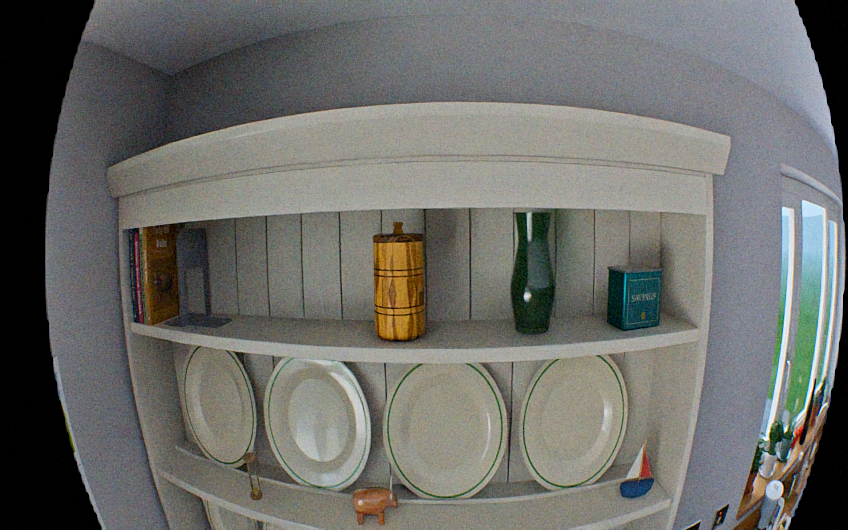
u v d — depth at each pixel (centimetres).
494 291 77.6
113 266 59.2
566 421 77.1
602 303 77.4
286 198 58.3
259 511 64.0
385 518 68.8
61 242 35.2
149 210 58.8
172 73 78.1
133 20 44.2
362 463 75.5
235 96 79.3
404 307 63.2
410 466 75.8
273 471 79.0
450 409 77.8
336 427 77.9
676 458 63.1
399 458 75.8
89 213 48.2
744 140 77.5
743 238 79.3
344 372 77.1
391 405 76.5
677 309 68.6
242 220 77.5
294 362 77.5
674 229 70.1
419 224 77.0
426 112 53.2
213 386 78.8
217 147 54.5
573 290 77.3
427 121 53.8
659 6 60.8
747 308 80.5
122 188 56.9
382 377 79.1
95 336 49.6
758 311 80.5
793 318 99.5
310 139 54.9
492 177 57.6
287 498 70.4
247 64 78.7
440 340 65.0
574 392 77.6
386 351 60.7
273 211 58.4
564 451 76.6
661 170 57.2
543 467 75.1
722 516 84.1
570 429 77.0
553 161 57.5
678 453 62.6
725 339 81.1
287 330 68.9
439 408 77.9
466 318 78.0
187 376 77.5
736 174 78.2
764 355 81.3
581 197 57.6
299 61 78.7
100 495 35.9
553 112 52.9
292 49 78.5
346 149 56.0
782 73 58.7
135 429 61.8
